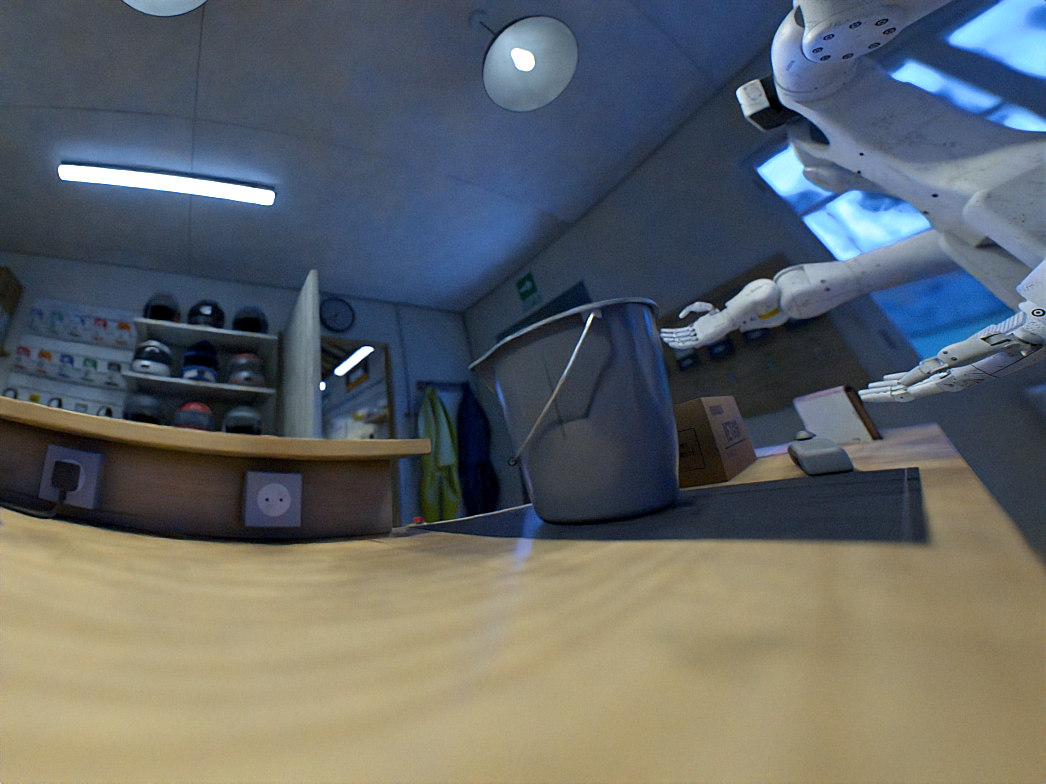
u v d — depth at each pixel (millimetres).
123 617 144
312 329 1680
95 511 436
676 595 93
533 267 2277
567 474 322
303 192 1943
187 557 310
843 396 226
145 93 1410
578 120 1288
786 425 622
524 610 133
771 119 304
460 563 260
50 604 137
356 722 70
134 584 203
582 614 109
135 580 212
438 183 1797
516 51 823
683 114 1069
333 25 1128
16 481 426
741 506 165
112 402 2107
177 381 1943
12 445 451
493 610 144
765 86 282
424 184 1816
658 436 265
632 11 792
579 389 337
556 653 85
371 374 4841
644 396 287
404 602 183
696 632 63
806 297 305
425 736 59
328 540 451
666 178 1238
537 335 401
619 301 331
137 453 496
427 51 1172
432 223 2087
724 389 879
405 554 329
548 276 2123
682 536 157
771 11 564
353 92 1384
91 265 2588
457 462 2346
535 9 917
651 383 290
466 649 107
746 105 318
